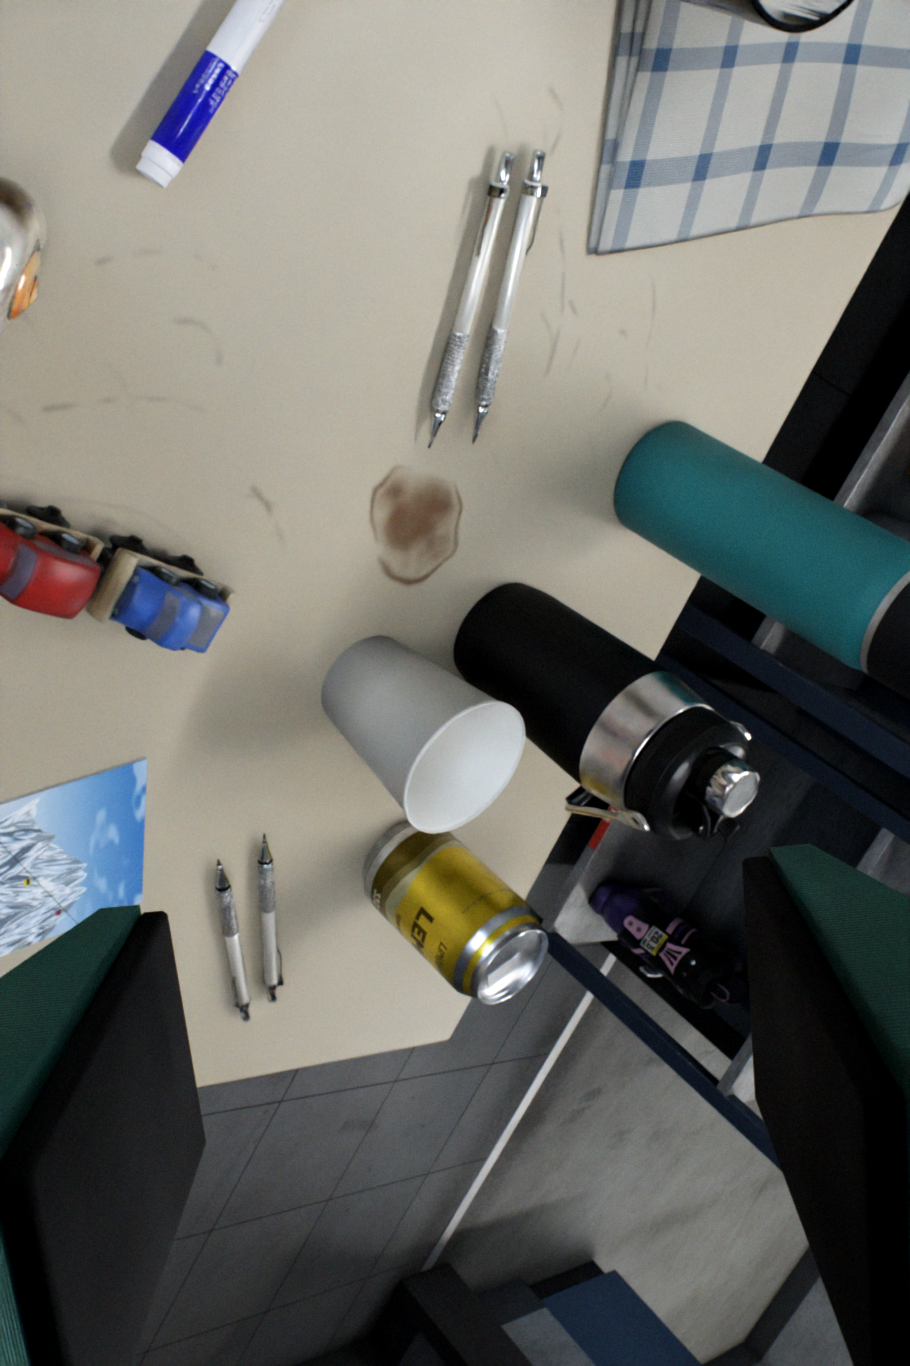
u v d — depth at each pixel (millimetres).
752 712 2195
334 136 561
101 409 558
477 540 754
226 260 559
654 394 787
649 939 2355
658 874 2557
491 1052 2793
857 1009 75
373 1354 3105
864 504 2125
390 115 574
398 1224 2936
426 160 597
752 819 2663
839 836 2545
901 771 1967
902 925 81
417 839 825
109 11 477
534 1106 3076
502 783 729
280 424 622
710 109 683
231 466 616
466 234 634
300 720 737
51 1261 70
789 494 742
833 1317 5513
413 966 947
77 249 515
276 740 733
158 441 584
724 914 2681
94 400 554
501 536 765
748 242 770
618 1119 3457
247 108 530
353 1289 2962
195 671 668
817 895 87
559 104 629
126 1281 82
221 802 730
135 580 571
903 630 680
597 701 710
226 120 527
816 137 745
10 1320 69
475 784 734
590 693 714
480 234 628
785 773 2629
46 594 526
